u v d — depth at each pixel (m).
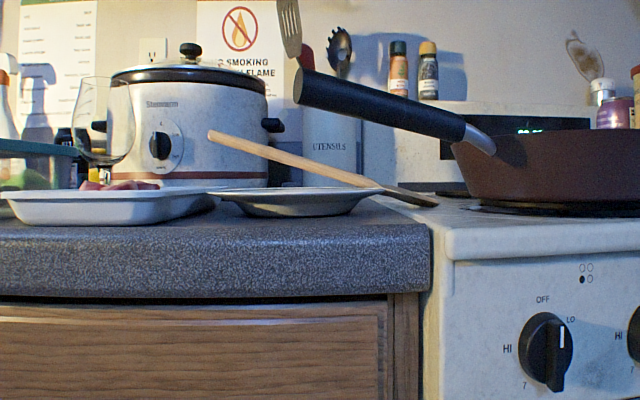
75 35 0.827
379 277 0.261
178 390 0.262
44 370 0.252
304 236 0.258
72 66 0.827
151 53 0.841
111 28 0.837
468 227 0.243
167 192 0.278
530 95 0.941
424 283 0.265
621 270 0.263
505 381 0.254
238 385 0.267
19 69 0.813
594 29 0.960
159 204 0.277
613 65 0.966
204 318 0.267
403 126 0.286
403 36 0.907
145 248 0.245
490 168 0.356
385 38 0.903
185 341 0.263
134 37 0.843
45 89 0.820
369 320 0.276
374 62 0.900
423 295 0.296
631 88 0.972
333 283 0.258
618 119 0.509
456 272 0.250
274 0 0.875
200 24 0.858
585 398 0.261
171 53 0.852
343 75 0.893
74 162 0.597
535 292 0.256
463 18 0.922
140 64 0.840
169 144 0.553
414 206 0.469
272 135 0.877
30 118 0.816
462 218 0.322
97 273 0.242
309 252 0.256
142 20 0.845
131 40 0.842
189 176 0.568
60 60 0.824
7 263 0.235
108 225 0.269
